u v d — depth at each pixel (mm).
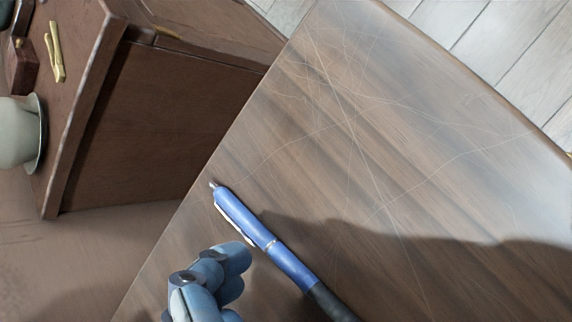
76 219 639
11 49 579
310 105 177
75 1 472
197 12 706
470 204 132
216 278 123
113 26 415
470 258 132
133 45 471
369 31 157
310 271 175
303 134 180
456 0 843
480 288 129
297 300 184
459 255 135
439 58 139
